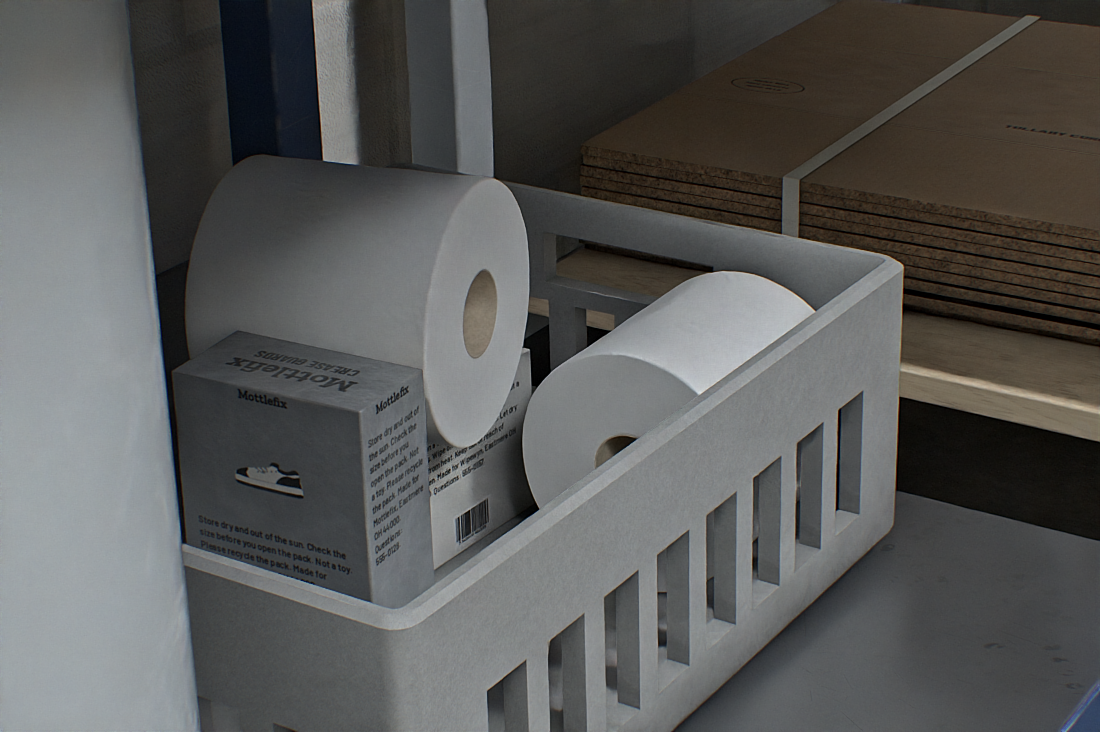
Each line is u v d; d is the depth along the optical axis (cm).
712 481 96.5
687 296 110.7
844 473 110.0
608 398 105.6
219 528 98.1
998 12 205.0
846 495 110.4
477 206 100.5
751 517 100.4
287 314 99.0
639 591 93.0
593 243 163.0
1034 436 181.1
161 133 139.9
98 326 51.8
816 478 106.1
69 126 49.7
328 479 94.1
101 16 50.7
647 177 159.4
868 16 189.5
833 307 103.9
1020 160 155.6
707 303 109.5
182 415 96.9
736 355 106.2
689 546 95.9
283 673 83.1
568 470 108.4
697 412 94.5
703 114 166.7
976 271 149.0
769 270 112.7
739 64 177.9
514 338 106.7
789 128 163.2
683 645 98.0
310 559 96.2
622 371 104.7
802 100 169.0
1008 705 101.2
